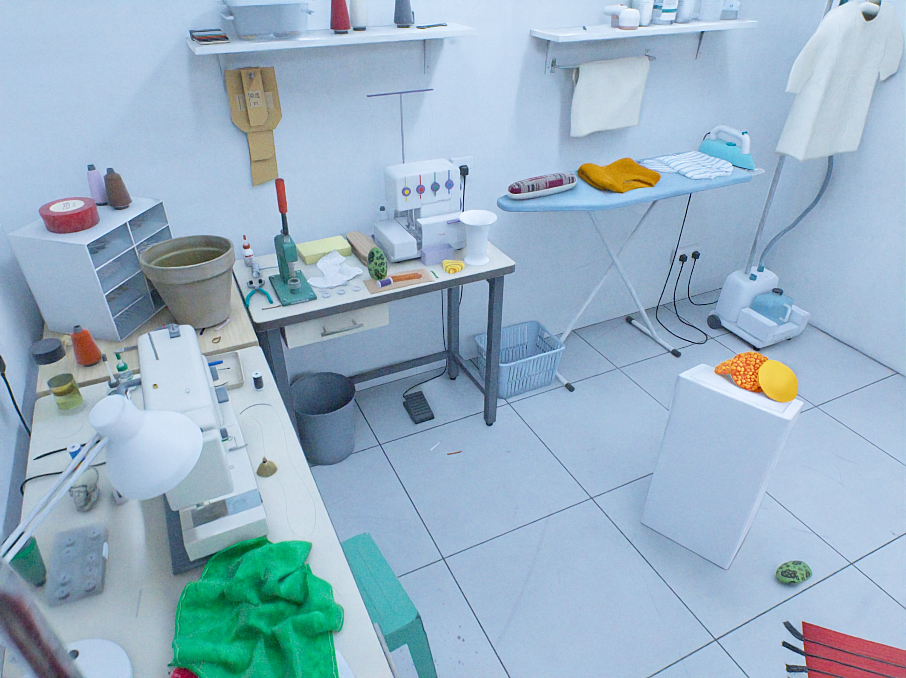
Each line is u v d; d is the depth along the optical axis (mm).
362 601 1061
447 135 2315
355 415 2621
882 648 1771
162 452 836
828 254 3033
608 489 2277
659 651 1766
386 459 2404
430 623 1836
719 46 2662
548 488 2280
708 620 1846
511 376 2633
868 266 2870
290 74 1968
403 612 1368
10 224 1841
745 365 1816
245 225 2153
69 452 1305
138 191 1948
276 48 1733
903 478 2325
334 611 1011
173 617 1035
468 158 2366
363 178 2256
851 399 2715
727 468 1817
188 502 1024
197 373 1114
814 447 2463
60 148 1798
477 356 2976
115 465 829
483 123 2355
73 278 1630
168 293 1676
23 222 1853
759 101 2933
